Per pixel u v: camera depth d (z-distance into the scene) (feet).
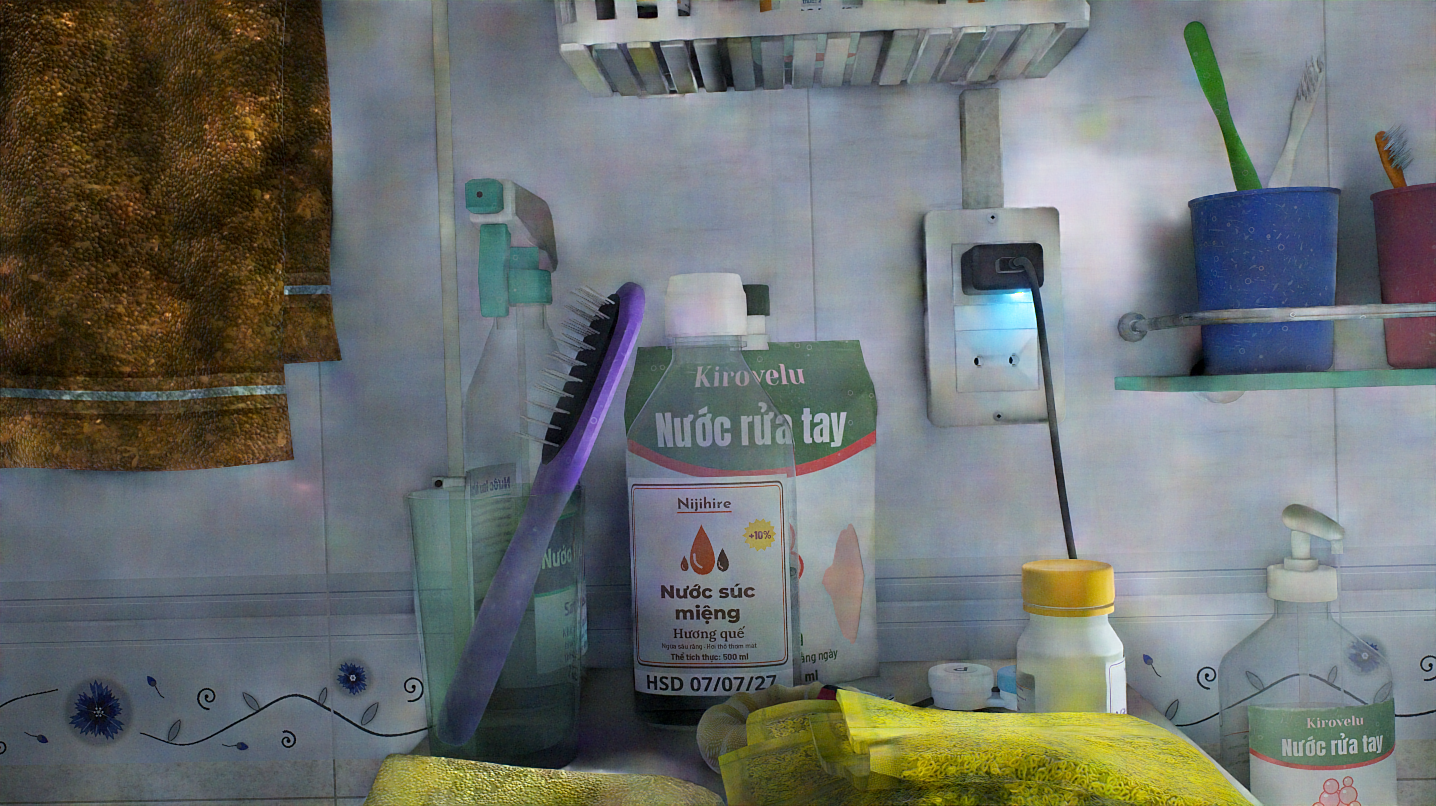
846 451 2.365
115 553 2.611
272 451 2.287
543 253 2.361
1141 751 1.475
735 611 2.030
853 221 2.528
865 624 2.393
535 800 1.545
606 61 2.227
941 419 2.402
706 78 2.377
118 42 2.316
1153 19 2.494
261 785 2.603
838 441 2.357
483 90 2.560
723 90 2.480
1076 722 1.630
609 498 2.560
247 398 2.280
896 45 2.182
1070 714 1.688
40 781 2.625
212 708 2.606
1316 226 2.179
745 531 2.028
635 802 1.519
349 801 2.595
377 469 2.582
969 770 1.257
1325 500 2.492
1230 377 2.081
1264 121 2.487
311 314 2.410
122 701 2.615
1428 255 2.190
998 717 1.672
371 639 2.588
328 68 2.575
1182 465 2.504
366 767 2.592
